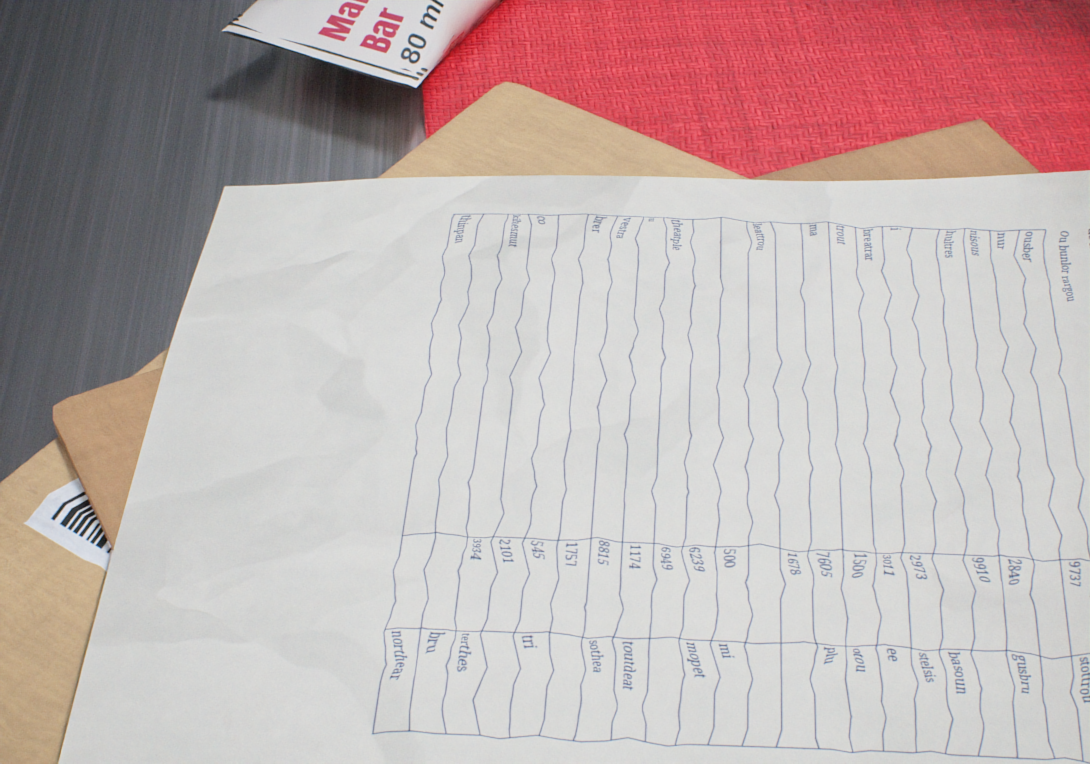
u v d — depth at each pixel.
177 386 0.552
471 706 0.474
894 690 0.476
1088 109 0.649
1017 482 0.523
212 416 0.543
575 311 0.570
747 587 0.499
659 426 0.538
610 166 0.622
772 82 0.658
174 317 0.582
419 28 0.645
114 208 0.617
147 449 0.535
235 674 0.482
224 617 0.495
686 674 0.481
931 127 0.641
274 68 0.668
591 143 0.630
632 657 0.484
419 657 0.485
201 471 0.529
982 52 0.671
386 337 0.563
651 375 0.552
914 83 0.658
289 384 0.551
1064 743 0.467
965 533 0.511
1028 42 0.675
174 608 0.497
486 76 0.661
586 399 0.545
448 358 0.557
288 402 0.547
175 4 0.695
